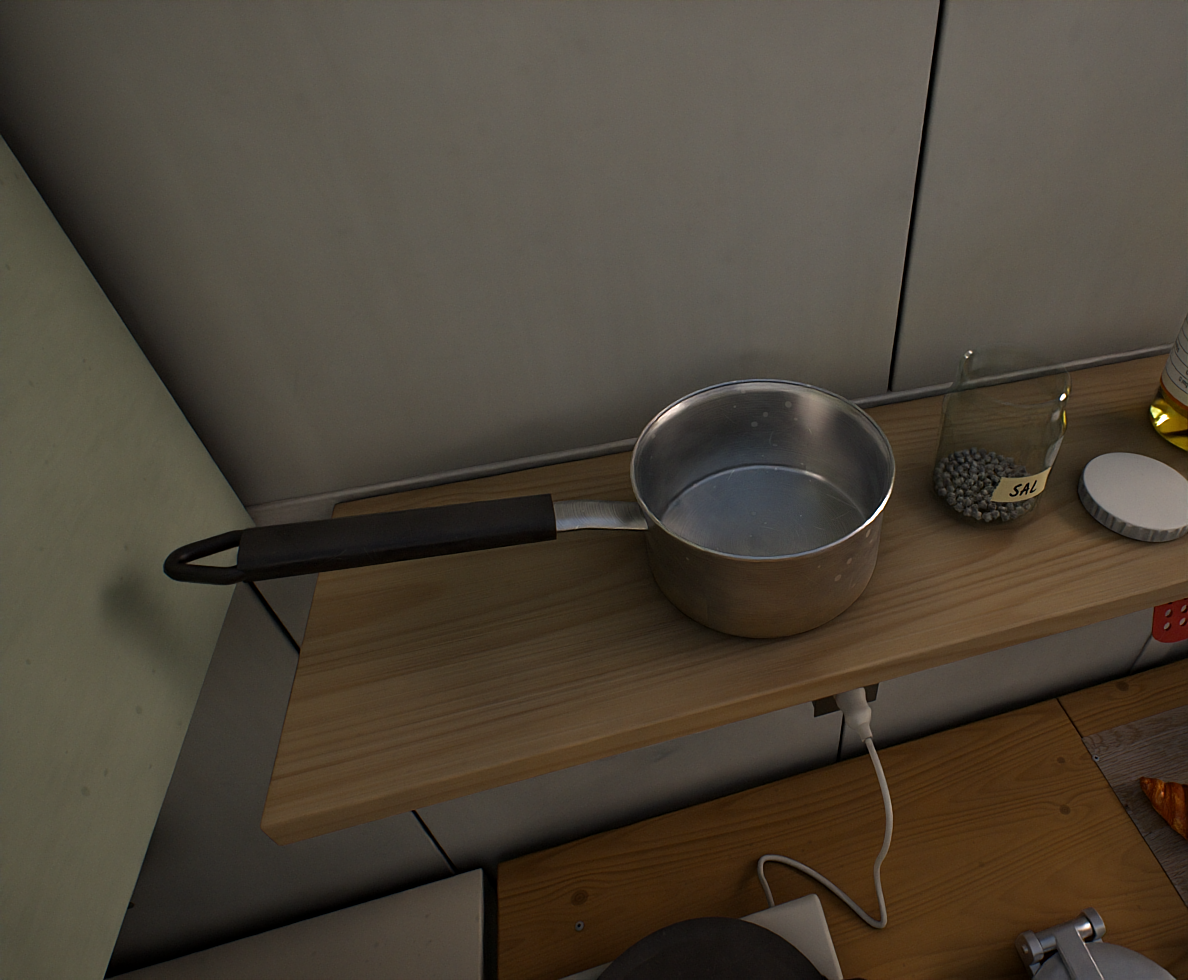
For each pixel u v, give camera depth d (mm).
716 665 387
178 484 383
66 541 299
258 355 406
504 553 443
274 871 729
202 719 569
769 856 824
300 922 774
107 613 315
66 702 285
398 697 370
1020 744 935
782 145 419
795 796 881
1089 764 916
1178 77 466
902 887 807
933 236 487
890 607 417
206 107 331
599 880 809
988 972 749
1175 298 592
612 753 368
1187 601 800
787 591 368
